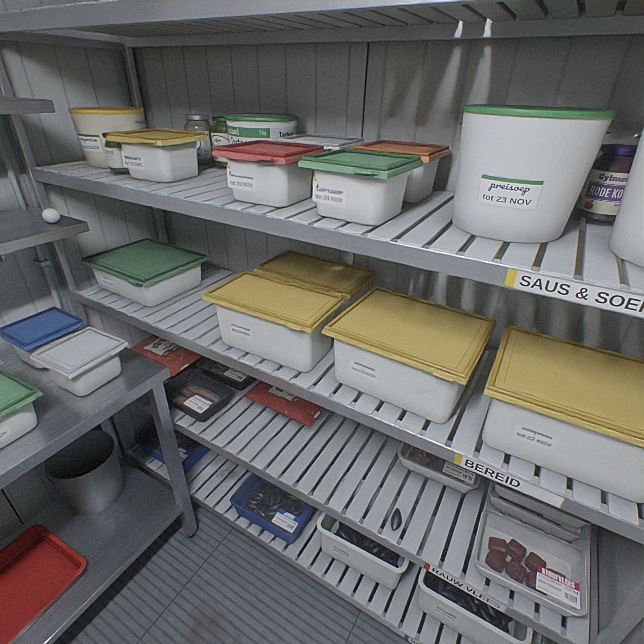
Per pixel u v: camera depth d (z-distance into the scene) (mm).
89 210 1408
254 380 1619
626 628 790
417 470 1245
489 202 670
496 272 619
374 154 820
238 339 1080
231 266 1579
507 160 625
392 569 1253
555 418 715
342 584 1351
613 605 974
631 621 776
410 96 985
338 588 1340
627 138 814
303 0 591
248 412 1470
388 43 959
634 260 610
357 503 1160
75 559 1333
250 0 631
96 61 1293
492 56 868
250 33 1085
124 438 1785
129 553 1393
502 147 621
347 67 1031
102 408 1076
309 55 1067
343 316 966
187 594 1483
